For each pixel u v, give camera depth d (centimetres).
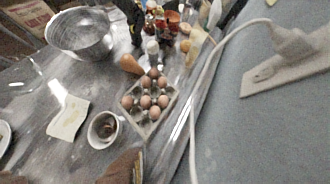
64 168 19.7
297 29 7.6
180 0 64.1
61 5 100.0
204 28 24.6
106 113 22.1
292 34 7.7
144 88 28.5
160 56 38.7
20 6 62.7
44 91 24.6
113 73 31.4
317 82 6.5
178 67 38.5
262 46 15.8
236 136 11.2
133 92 28.1
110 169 12.2
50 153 20.1
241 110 12.8
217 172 10.8
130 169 12.8
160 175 18.2
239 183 8.0
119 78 31.2
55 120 22.0
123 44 37.2
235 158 9.7
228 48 36.1
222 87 22.7
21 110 21.7
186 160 19.2
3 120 20.1
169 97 32.0
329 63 6.1
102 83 29.3
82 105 25.1
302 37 7.2
